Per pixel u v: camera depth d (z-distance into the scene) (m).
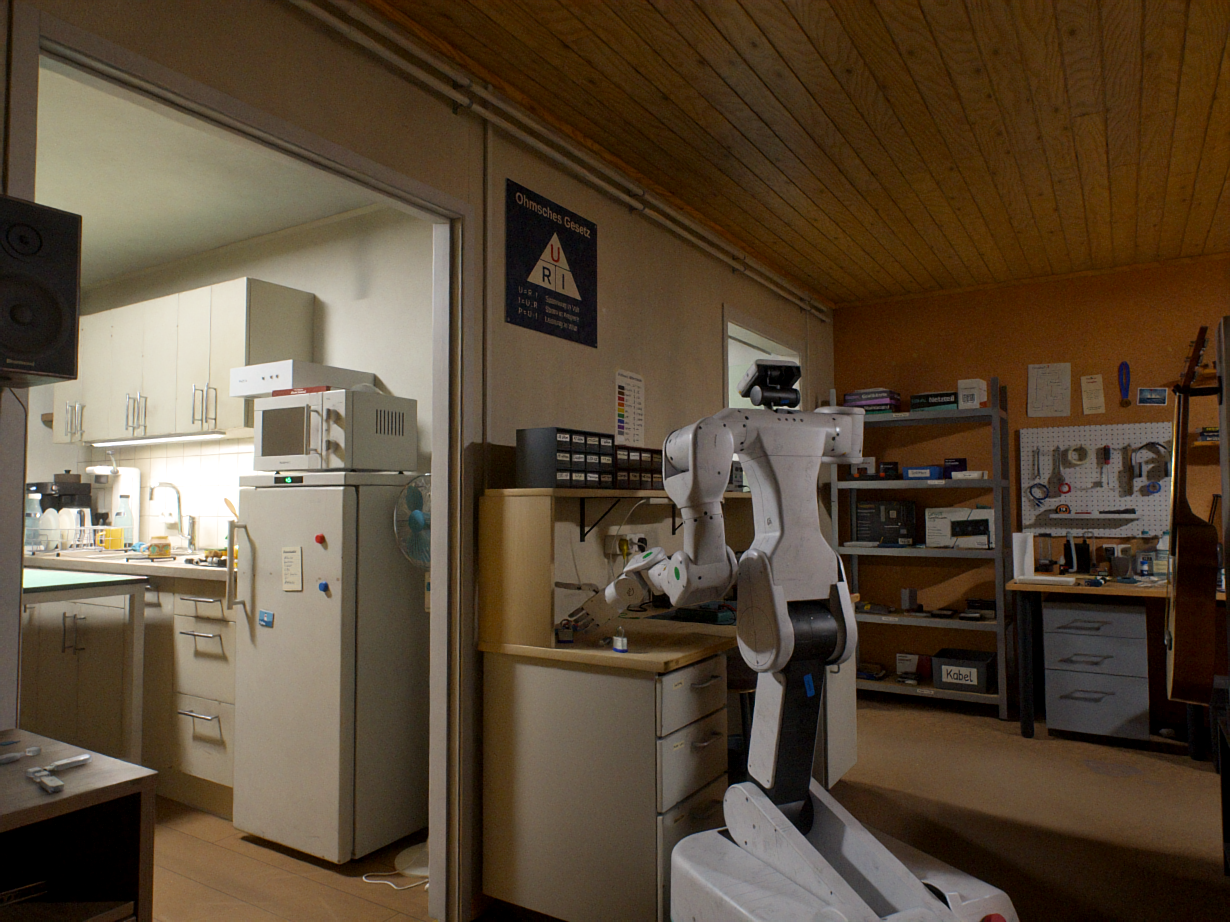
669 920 1.990
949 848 2.708
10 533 1.348
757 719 1.846
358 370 3.467
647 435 3.174
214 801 3.031
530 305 2.558
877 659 5.036
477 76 2.371
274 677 2.714
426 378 3.255
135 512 4.193
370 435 2.727
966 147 2.929
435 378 2.338
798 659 1.759
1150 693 4.293
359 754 2.590
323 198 3.396
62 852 1.200
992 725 4.190
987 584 4.725
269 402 2.832
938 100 2.585
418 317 3.292
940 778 3.392
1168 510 4.263
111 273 4.489
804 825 1.832
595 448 2.399
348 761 2.553
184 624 3.063
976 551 4.379
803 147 2.924
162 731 3.113
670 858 2.003
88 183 3.229
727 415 1.783
